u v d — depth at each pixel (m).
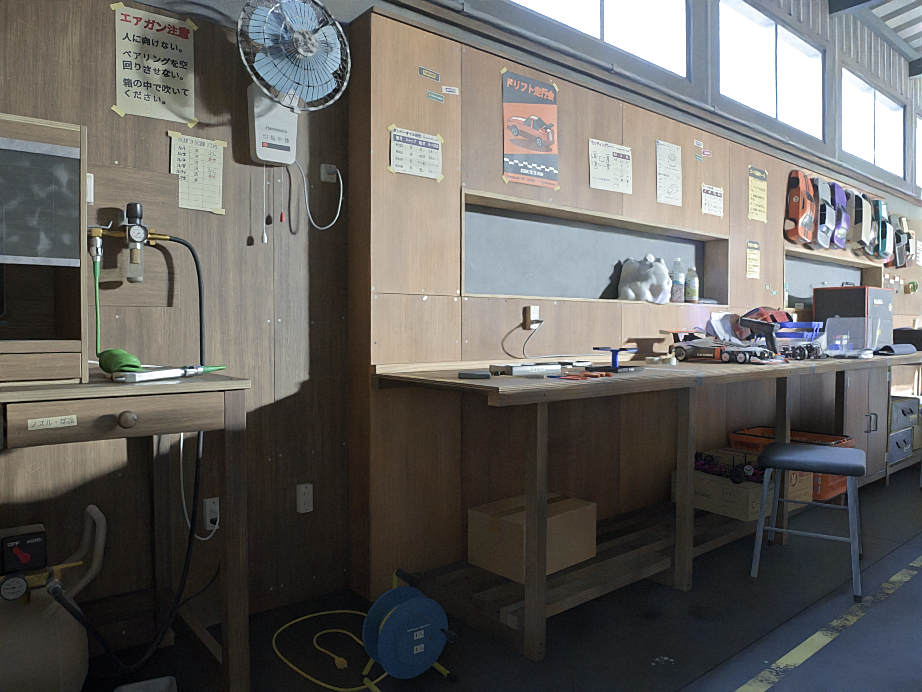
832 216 4.096
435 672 1.701
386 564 2.172
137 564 1.817
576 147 2.725
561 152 2.667
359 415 2.178
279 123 2.002
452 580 2.146
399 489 2.199
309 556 2.155
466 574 2.183
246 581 1.367
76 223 1.274
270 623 1.978
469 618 1.974
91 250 1.481
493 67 2.423
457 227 2.332
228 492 1.340
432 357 2.274
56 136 1.210
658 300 3.078
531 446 1.757
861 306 3.910
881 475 3.617
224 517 1.345
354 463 2.210
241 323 1.995
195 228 1.901
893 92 5.564
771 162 3.822
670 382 2.117
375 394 2.131
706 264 3.620
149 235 1.559
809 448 2.458
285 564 2.101
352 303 2.203
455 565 2.207
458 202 2.332
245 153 1.989
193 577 1.917
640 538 2.488
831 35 4.710
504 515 2.143
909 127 5.844
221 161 1.938
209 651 1.471
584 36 2.966
